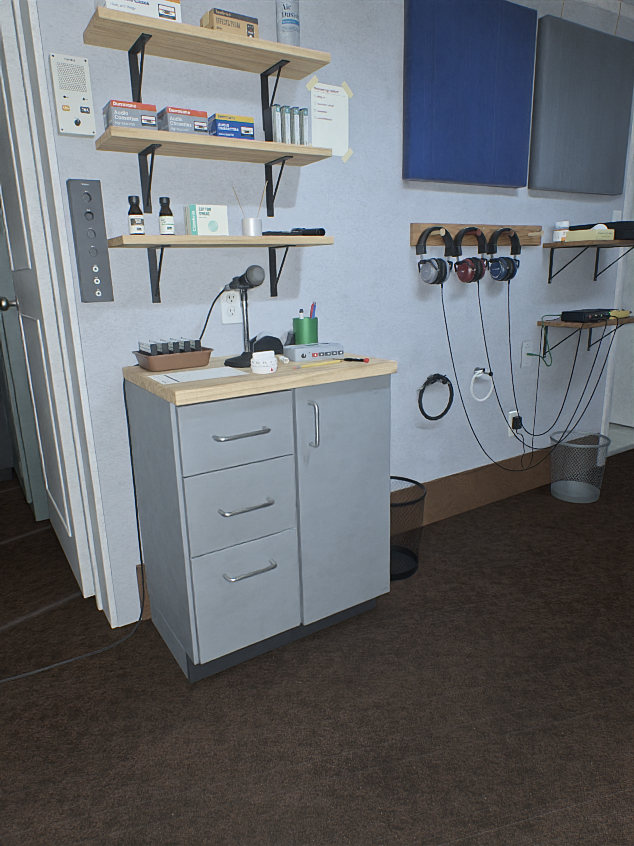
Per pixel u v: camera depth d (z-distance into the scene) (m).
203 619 1.386
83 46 1.389
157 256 1.582
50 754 1.279
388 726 1.326
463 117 1.993
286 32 1.544
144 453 1.513
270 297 1.792
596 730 1.295
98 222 1.443
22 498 2.806
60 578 2.037
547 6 2.170
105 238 1.459
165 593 1.560
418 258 2.078
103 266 1.470
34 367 2.059
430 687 1.446
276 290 1.794
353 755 1.250
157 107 1.506
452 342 2.255
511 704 1.381
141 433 1.506
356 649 1.601
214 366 1.528
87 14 1.380
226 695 1.441
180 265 1.621
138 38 1.362
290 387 1.358
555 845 1.041
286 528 1.465
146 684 1.490
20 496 2.833
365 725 1.331
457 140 1.999
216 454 1.316
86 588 1.876
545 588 1.873
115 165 1.480
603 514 2.413
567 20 2.172
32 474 2.480
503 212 2.263
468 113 2.001
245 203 1.687
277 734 1.314
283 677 1.499
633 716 1.332
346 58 1.768
